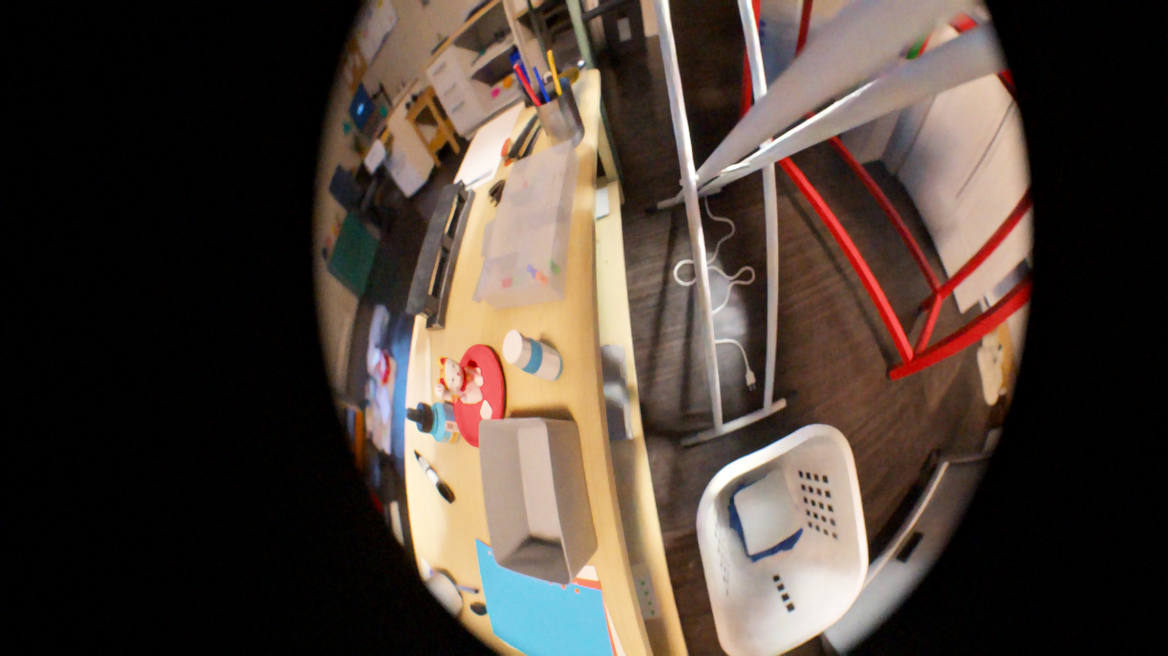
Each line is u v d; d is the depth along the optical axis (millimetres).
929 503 184
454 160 1457
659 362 661
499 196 381
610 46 1596
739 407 577
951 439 291
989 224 309
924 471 301
